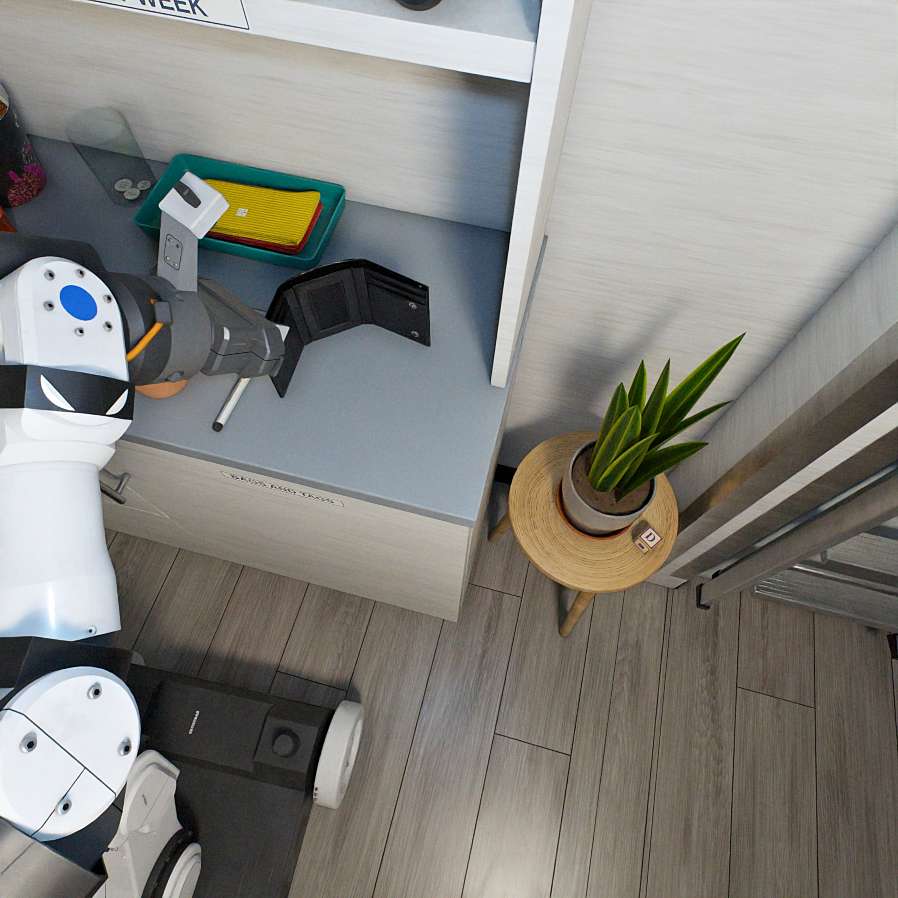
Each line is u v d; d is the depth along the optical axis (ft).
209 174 2.777
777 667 4.662
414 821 4.199
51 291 1.174
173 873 3.169
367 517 2.535
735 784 4.315
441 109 2.225
